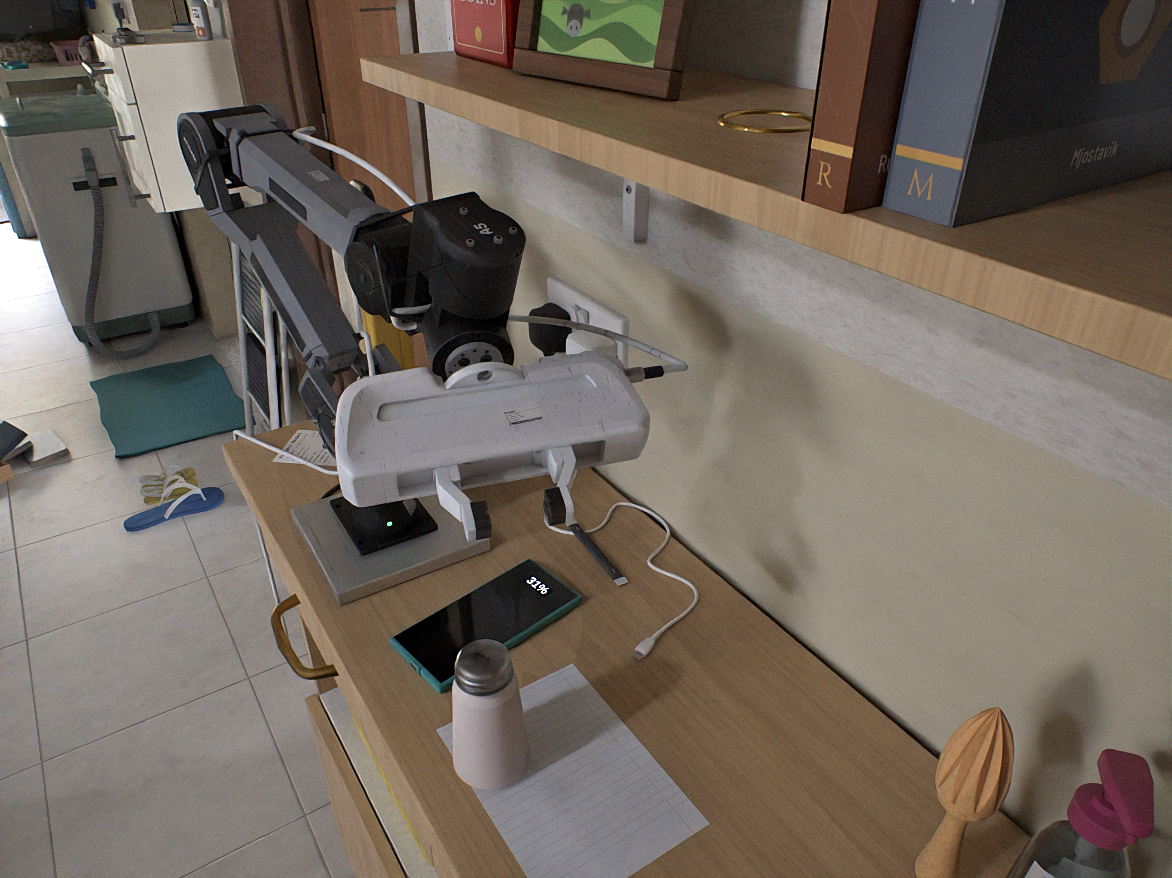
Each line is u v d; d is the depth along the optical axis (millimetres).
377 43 1871
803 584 718
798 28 555
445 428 525
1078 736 532
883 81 298
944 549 579
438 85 578
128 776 1631
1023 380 493
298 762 1659
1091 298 251
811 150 321
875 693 681
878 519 623
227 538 2262
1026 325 271
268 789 1607
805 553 704
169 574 2137
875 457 607
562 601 761
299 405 2349
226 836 1524
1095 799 445
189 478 2492
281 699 1793
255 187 731
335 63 1838
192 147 749
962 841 521
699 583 797
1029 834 589
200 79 1804
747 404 711
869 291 569
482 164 992
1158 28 319
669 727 654
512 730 585
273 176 693
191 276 3485
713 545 816
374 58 682
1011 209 319
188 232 3146
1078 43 295
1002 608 552
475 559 826
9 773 1636
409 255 584
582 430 533
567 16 567
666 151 405
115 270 3171
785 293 636
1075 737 534
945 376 537
